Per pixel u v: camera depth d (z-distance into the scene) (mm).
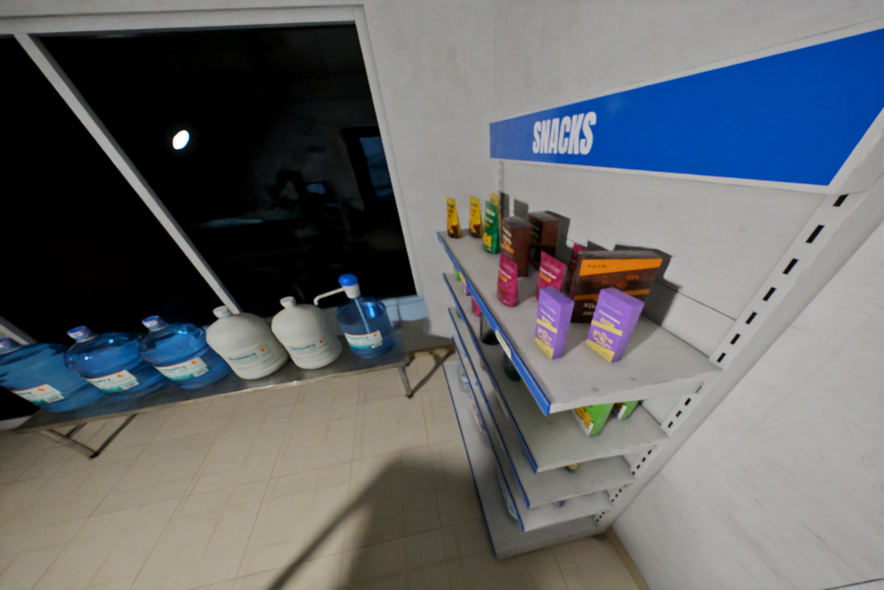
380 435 1606
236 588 1078
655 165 459
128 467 1556
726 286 443
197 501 1369
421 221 1522
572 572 1043
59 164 1154
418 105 1210
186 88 1088
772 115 310
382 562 1112
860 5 302
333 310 1788
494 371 830
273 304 1723
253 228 1439
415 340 2053
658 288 567
